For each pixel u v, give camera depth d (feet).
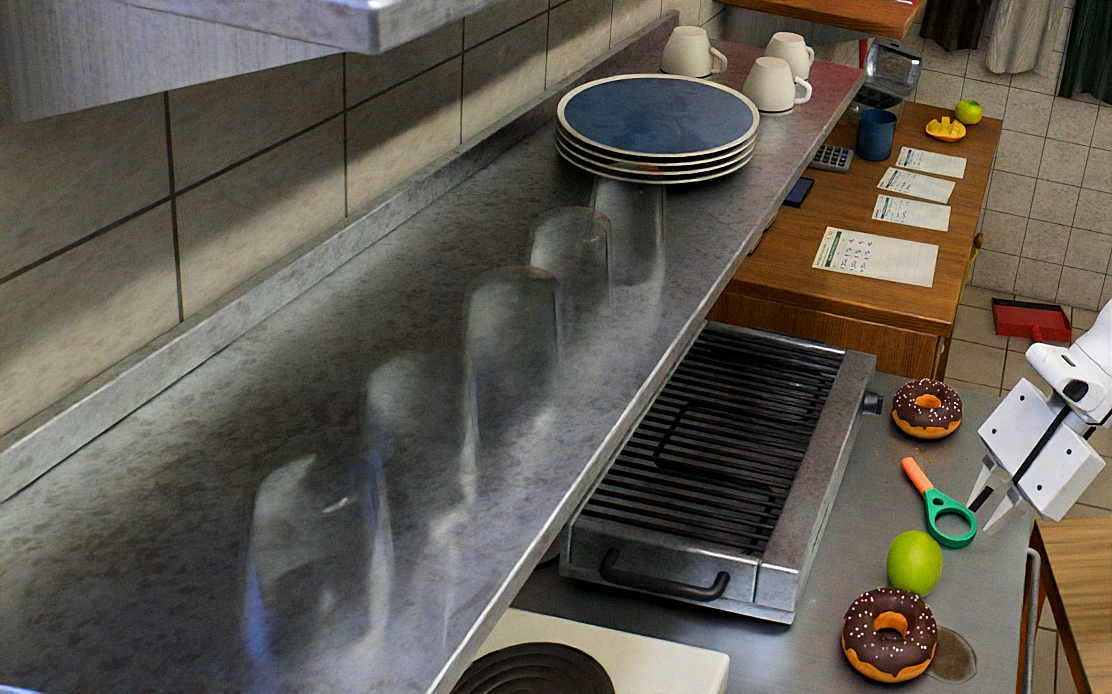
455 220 2.864
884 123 7.142
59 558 1.701
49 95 1.501
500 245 2.791
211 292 2.211
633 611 3.578
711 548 3.553
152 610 1.647
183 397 2.077
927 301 5.666
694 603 3.598
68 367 1.897
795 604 3.581
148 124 1.964
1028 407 3.756
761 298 5.555
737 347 4.660
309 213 2.473
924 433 4.639
